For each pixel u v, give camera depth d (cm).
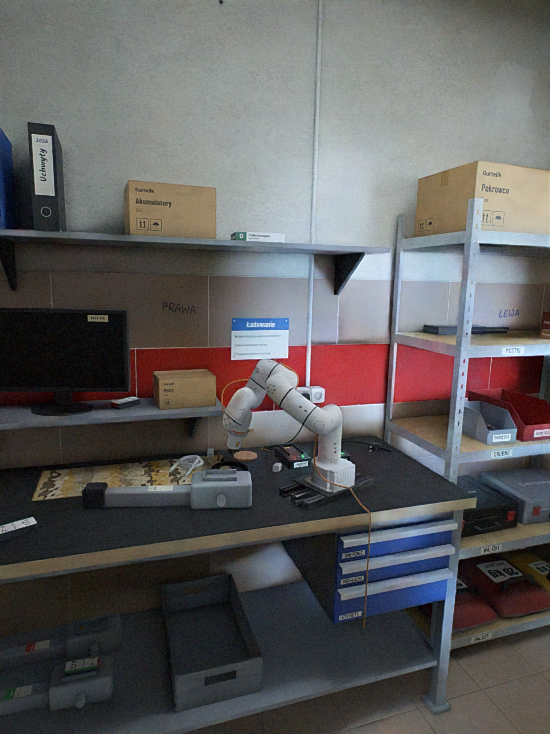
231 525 146.0
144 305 191.8
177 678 157.2
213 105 187.2
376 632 198.4
